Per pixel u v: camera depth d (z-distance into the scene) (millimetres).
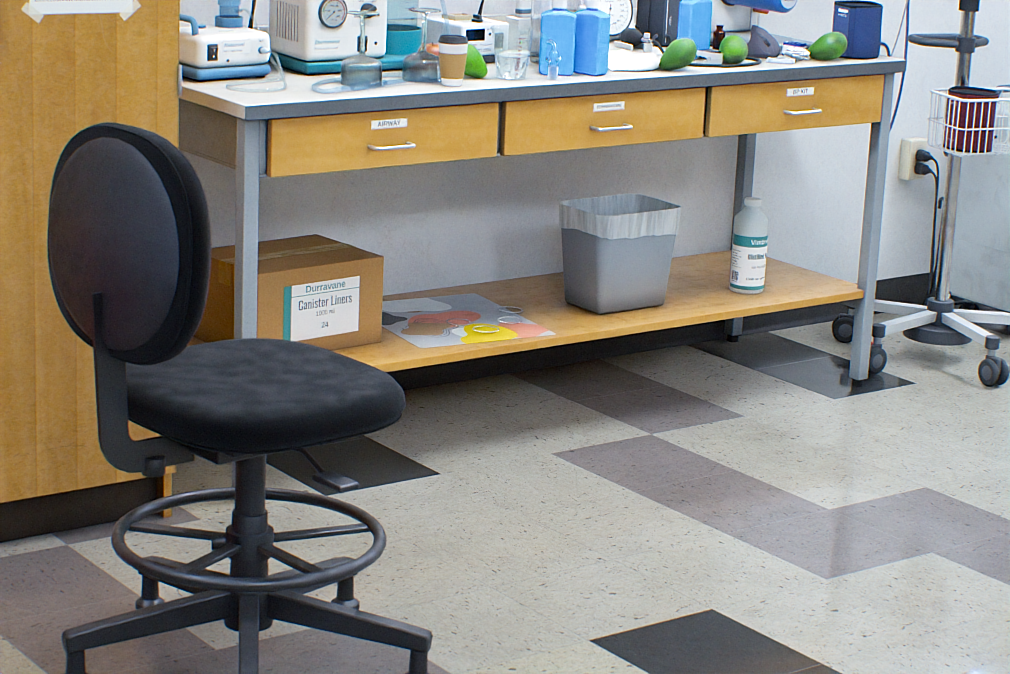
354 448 5173
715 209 6141
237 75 4826
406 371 5640
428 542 4602
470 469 5065
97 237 3578
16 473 4414
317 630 4131
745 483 5055
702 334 6219
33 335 4364
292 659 3998
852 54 5583
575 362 5956
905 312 6165
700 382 5828
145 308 3501
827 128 6323
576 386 5742
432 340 5122
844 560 4606
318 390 3754
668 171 6006
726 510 4873
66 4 4238
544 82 4988
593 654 4081
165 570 3715
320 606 3904
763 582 4466
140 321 3515
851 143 6394
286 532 3947
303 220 5354
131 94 4365
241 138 4577
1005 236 6362
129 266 3521
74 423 4465
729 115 5322
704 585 4436
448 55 4844
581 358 5971
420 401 5555
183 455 3771
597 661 4051
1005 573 4572
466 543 4606
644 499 4919
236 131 4663
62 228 3661
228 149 4700
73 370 4435
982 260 6442
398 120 4761
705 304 5564
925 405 5715
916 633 4242
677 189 6040
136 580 4327
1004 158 6329
